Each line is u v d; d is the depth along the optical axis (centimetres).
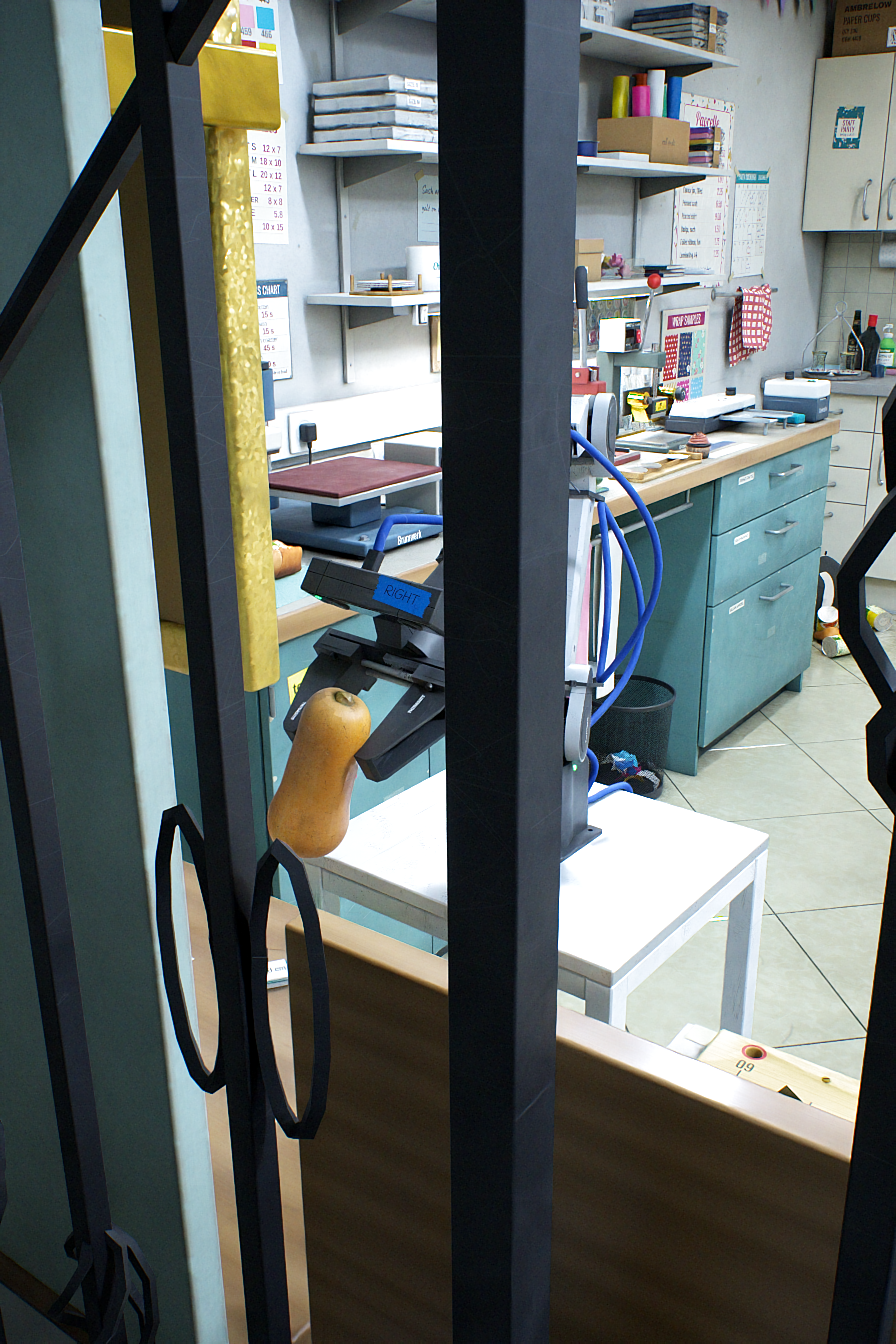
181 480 33.5
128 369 48.5
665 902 108.2
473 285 25.6
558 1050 40.9
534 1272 35.2
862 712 385.3
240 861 37.4
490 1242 34.1
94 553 50.3
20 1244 73.9
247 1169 41.3
